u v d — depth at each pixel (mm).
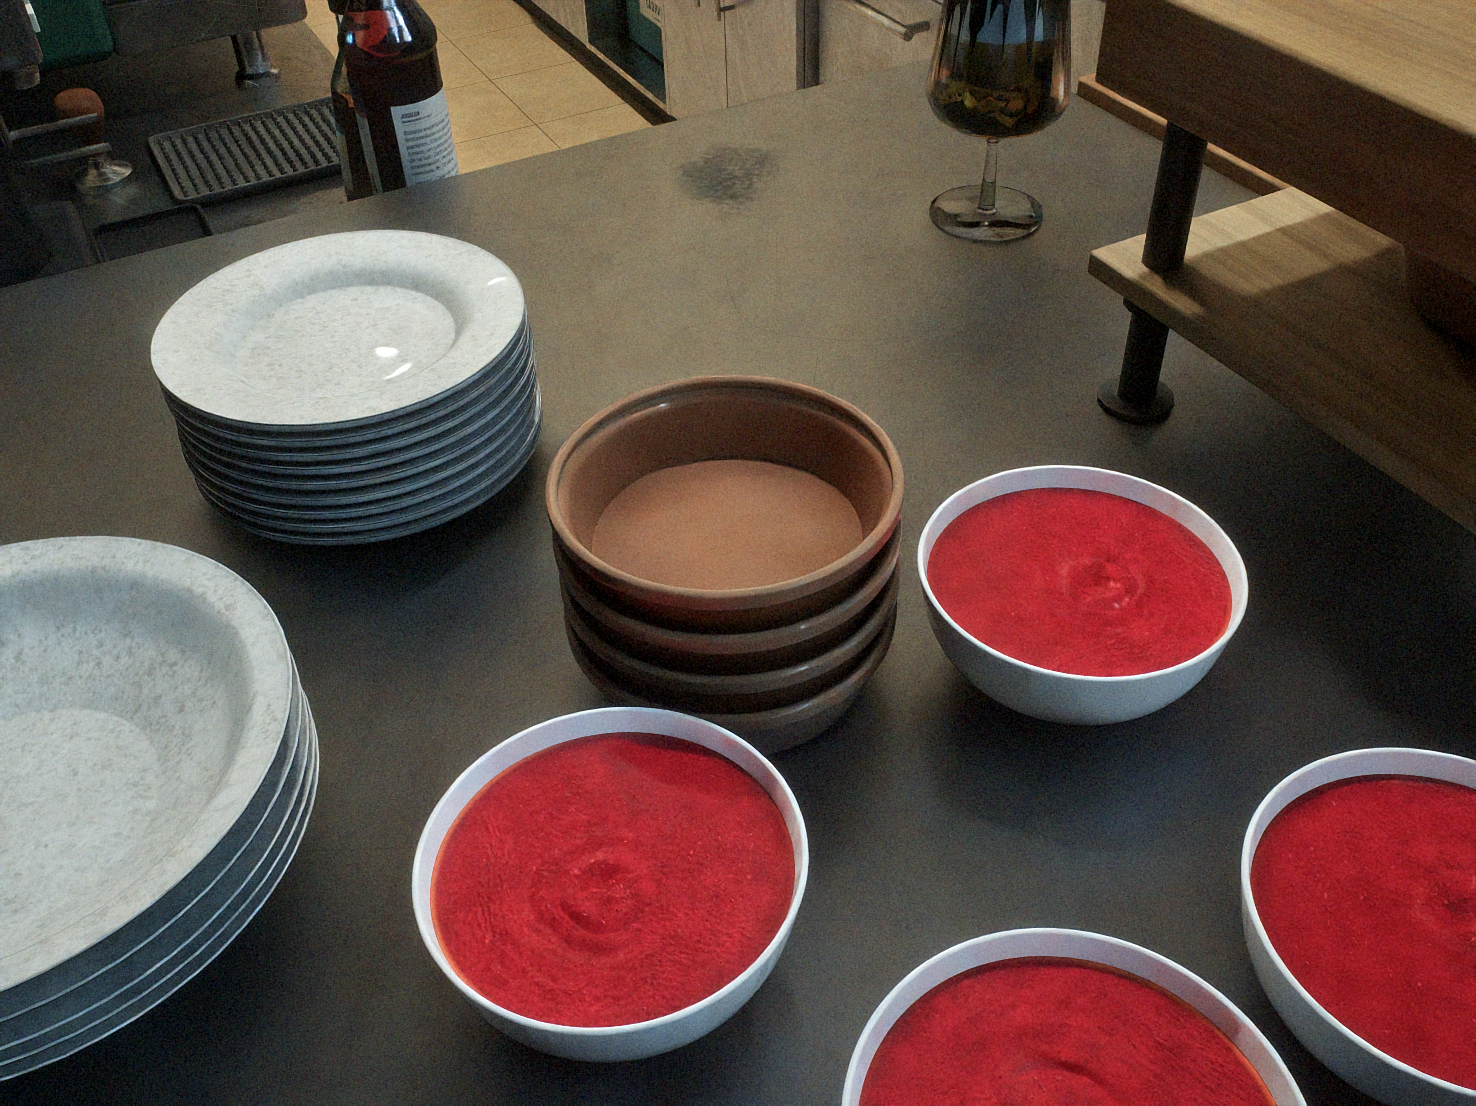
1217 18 595
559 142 3428
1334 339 674
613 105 3588
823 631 544
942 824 571
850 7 2377
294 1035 508
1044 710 567
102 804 529
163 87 1463
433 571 700
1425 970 454
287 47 1539
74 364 856
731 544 593
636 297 897
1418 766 512
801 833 490
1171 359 825
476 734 616
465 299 734
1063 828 568
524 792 521
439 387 665
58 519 740
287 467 661
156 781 536
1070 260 917
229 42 1555
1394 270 721
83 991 454
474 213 992
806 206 985
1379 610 659
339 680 644
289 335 731
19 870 507
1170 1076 428
